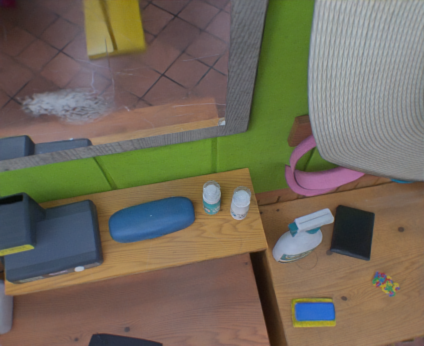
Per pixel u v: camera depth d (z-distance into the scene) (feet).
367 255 3.293
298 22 1.574
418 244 3.389
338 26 1.093
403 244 3.390
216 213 2.585
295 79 1.919
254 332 3.239
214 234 2.530
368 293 3.230
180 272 3.427
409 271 3.298
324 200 3.547
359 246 3.320
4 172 2.206
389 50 1.130
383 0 1.053
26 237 2.096
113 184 2.659
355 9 1.069
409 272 3.295
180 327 3.254
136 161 2.376
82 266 2.345
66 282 2.413
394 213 3.499
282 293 3.232
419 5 1.056
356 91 1.208
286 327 3.130
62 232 2.389
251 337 3.224
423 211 3.506
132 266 2.451
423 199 3.551
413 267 3.311
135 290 3.369
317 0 1.064
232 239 2.517
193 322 3.269
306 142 2.345
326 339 3.094
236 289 3.372
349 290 3.241
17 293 2.394
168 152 2.347
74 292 3.362
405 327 3.121
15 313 3.288
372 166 1.677
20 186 2.392
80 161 2.254
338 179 2.782
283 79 1.901
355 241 3.336
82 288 3.375
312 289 3.244
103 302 3.330
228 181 2.674
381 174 1.756
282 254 3.071
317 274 3.292
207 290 3.369
